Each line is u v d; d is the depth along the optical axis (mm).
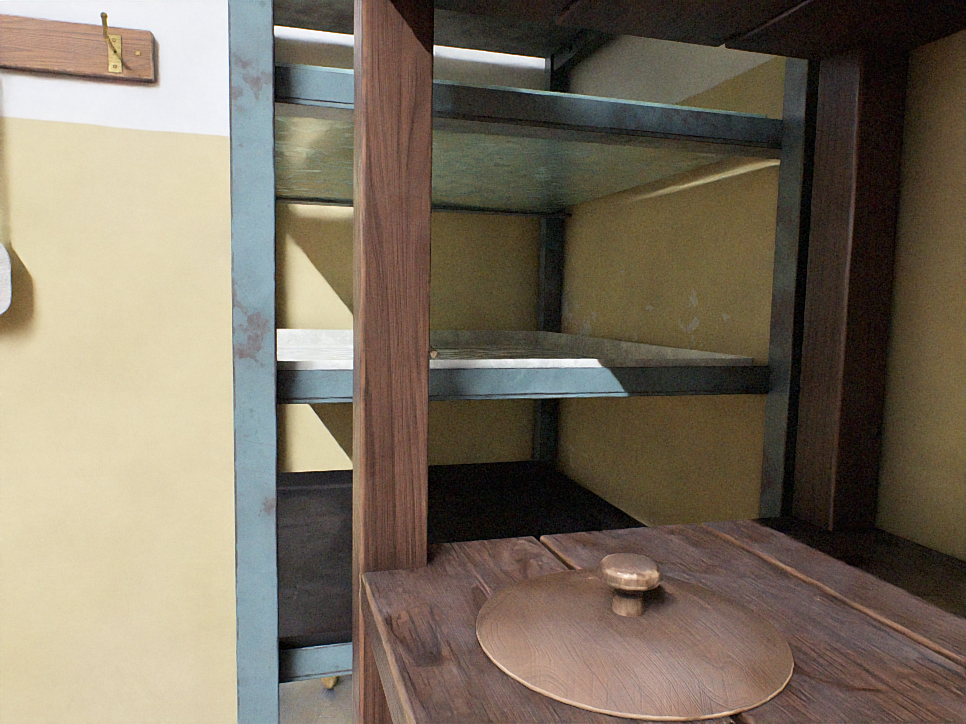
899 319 551
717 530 553
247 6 472
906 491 546
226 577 1127
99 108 1015
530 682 322
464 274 1188
